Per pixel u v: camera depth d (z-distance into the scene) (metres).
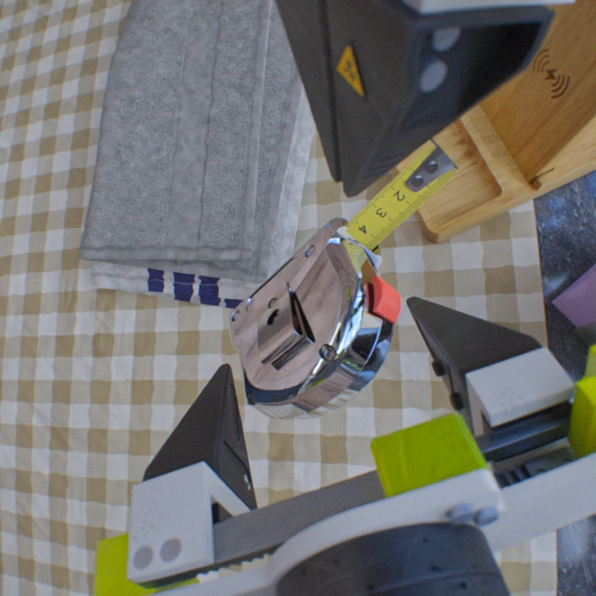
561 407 0.124
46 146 0.448
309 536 0.104
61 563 0.379
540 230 0.324
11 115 0.469
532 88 0.278
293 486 0.340
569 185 0.323
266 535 0.119
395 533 0.099
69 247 0.422
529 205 0.327
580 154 0.300
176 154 0.375
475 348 0.149
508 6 0.079
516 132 0.305
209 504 0.129
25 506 0.396
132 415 0.381
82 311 0.409
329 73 0.105
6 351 0.424
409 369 0.331
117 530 0.370
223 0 0.387
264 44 0.369
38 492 0.394
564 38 0.241
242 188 0.356
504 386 0.125
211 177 0.364
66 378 0.403
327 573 0.098
